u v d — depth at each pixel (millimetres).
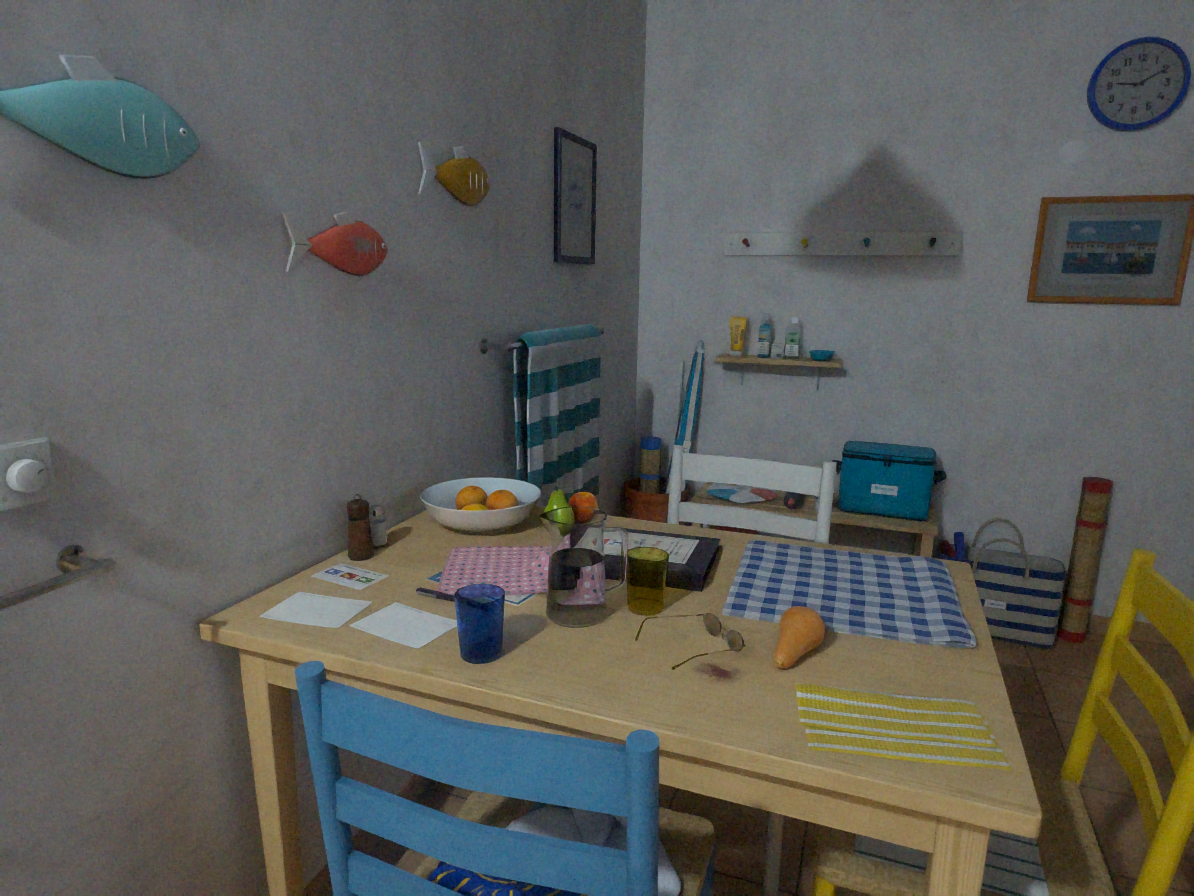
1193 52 2417
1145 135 2504
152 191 1078
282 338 1338
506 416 2181
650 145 3093
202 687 1245
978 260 2754
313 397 1426
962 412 2879
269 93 1259
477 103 1873
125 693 1113
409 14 1588
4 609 943
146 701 1147
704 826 1196
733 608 1272
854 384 2999
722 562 1500
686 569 1373
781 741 919
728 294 3104
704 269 3118
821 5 2767
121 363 1058
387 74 1539
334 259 1416
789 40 2828
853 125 2810
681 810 1882
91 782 1075
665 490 3237
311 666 824
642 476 3214
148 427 1107
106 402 1043
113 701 1096
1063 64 2544
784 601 1307
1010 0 2560
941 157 2729
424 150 1652
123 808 1128
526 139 2136
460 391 1927
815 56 2808
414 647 1135
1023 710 2346
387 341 1623
